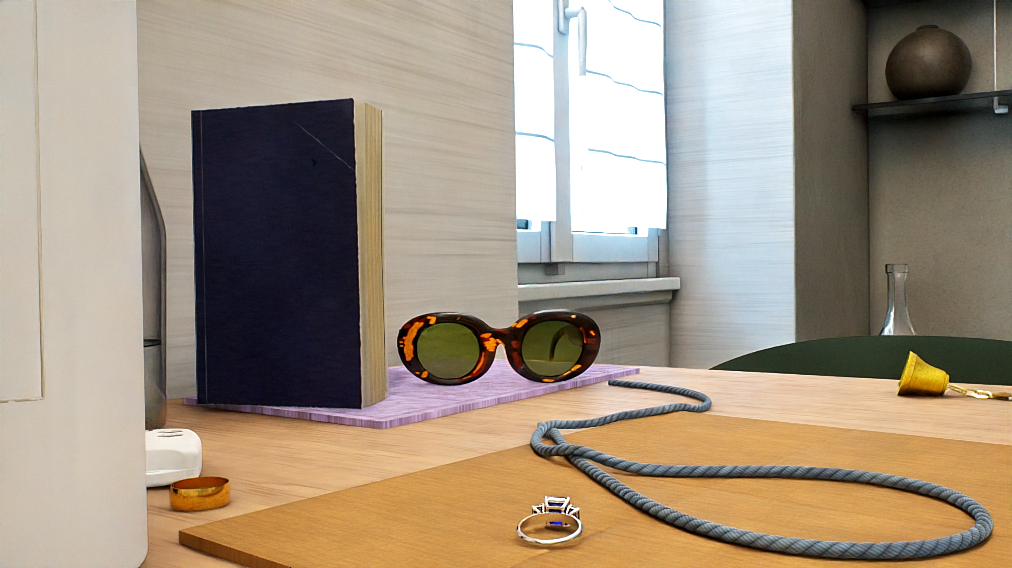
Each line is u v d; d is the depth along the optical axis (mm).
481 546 272
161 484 367
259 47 730
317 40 785
